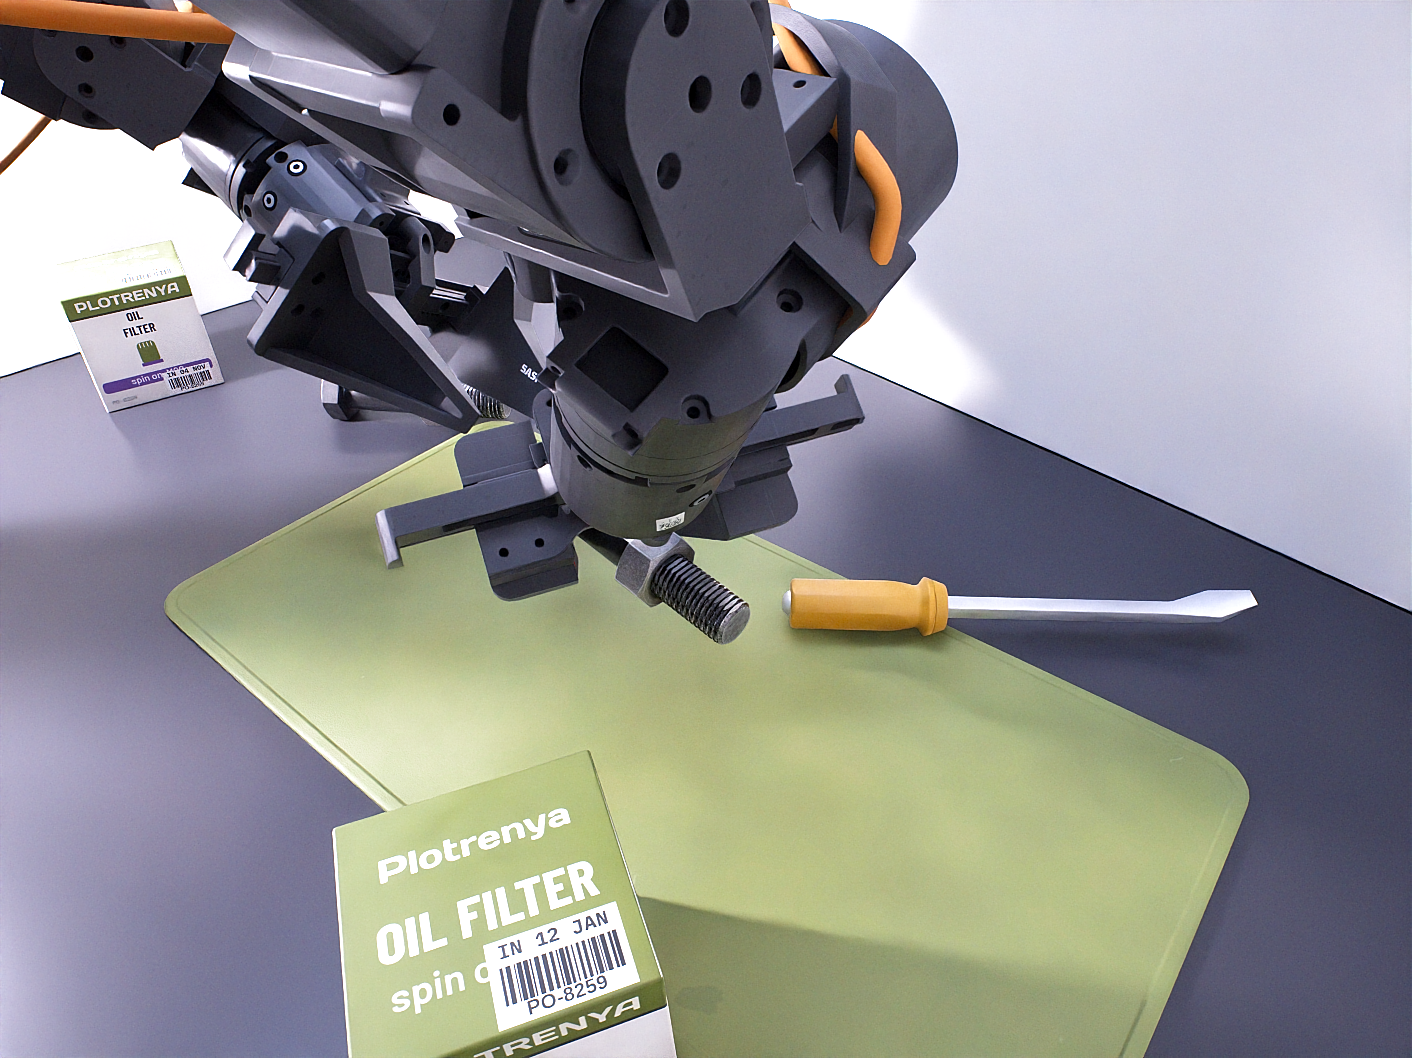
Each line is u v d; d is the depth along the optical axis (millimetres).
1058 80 451
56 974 301
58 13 180
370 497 513
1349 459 425
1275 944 305
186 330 597
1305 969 298
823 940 308
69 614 443
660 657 413
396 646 420
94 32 186
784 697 394
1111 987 293
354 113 145
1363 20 352
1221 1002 290
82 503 516
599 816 255
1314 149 384
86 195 627
